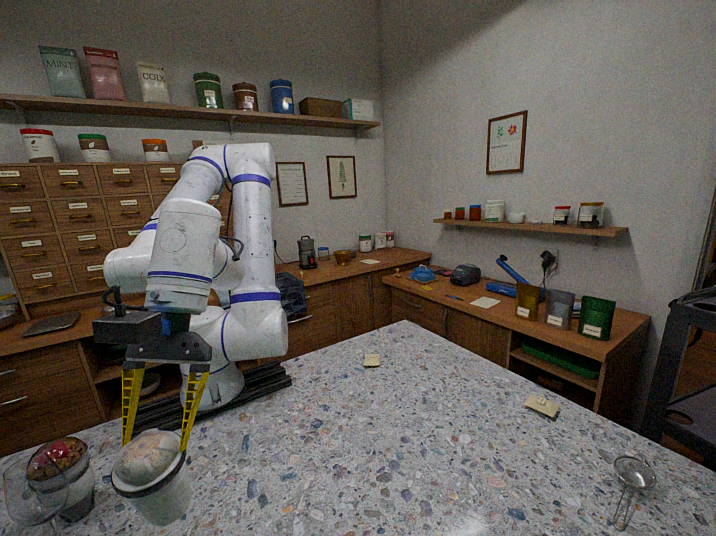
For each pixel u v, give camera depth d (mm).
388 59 2492
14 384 1259
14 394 1264
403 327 1468
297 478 714
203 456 789
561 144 1550
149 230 663
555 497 632
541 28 1521
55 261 1479
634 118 1291
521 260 1854
